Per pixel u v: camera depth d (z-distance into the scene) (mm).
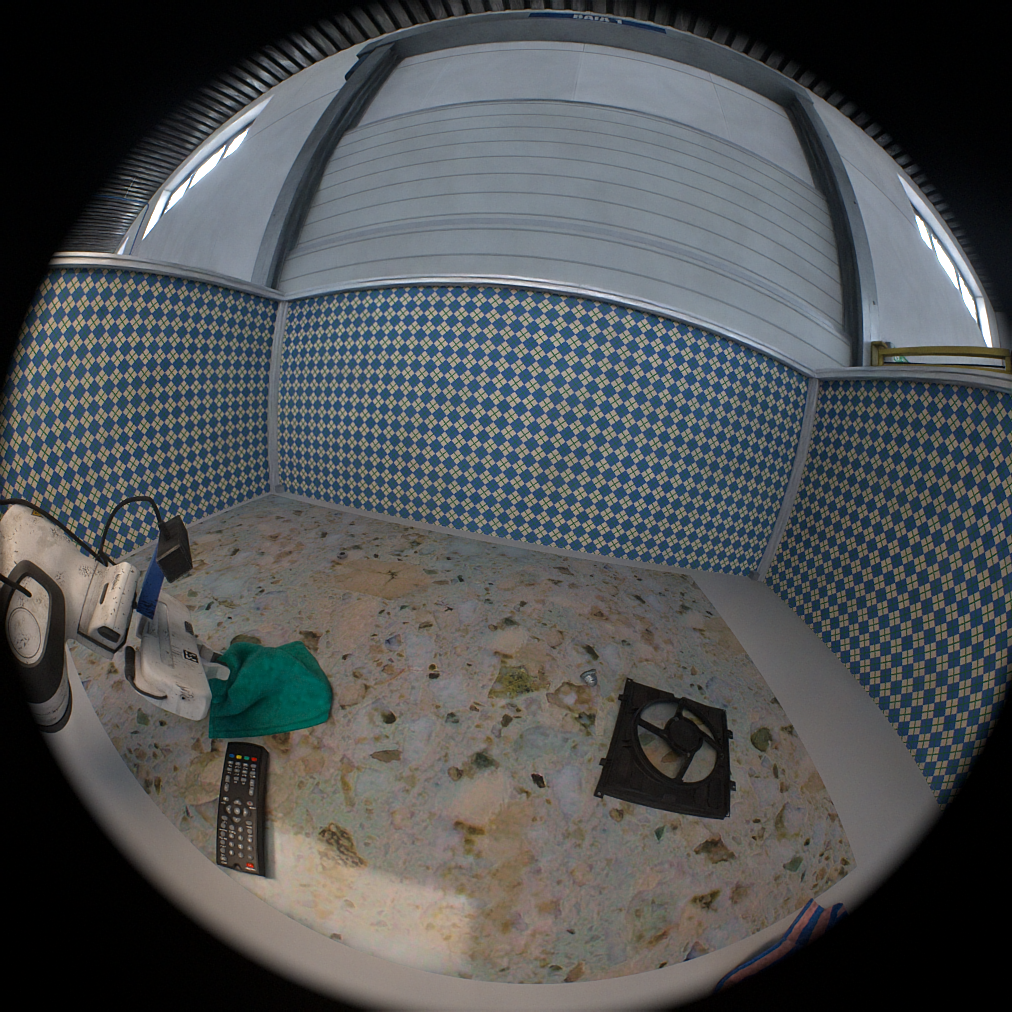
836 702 305
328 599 493
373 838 156
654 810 213
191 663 160
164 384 401
